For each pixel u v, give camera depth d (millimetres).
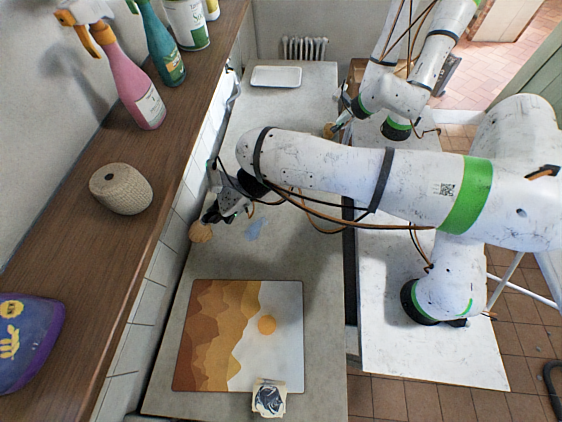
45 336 304
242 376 723
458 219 332
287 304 824
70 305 344
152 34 509
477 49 3285
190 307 823
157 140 509
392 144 1190
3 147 366
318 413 681
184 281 872
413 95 848
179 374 728
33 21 394
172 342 775
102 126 533
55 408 286
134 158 484
